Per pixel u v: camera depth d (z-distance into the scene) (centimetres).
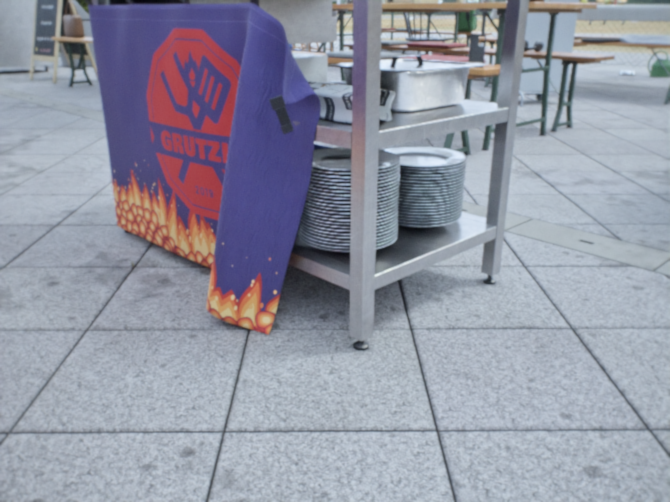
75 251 202.2
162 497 100.0
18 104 517.7
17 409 121.9
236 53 144.9
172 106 168.7
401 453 110.0
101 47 189.2
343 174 142.6
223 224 145.4
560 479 104.0
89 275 183.7
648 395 126.7
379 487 102.1
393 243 157.6
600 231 221.0
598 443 112.6
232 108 153.2
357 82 121.8
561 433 115.3
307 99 135.0
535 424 117.9
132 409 122.0
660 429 117.3
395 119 140.8
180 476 104.5
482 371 135.2
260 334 150.4
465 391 128.0
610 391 128.2
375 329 154.0
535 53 400.7
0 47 740.8
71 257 197.2
